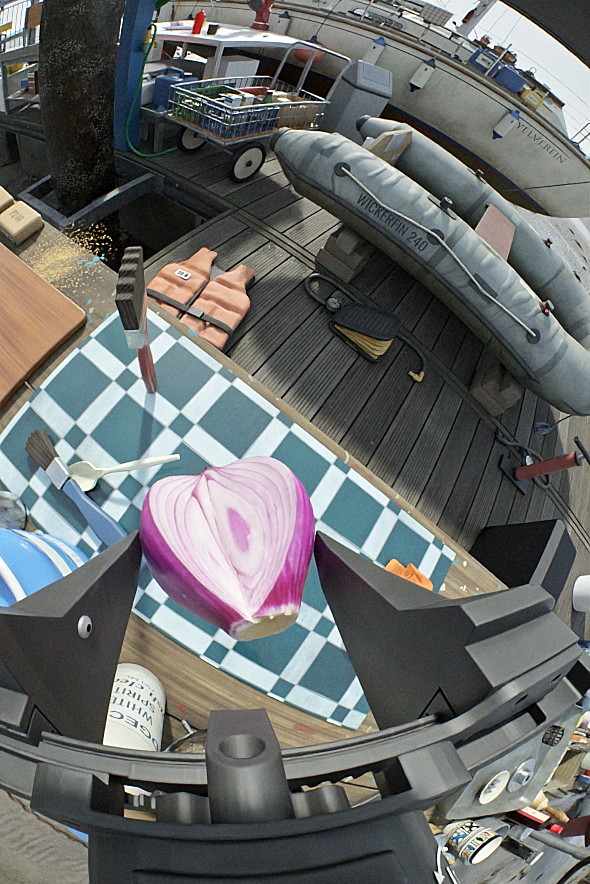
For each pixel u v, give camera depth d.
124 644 0.300
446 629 0.057
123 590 0.090
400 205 1.041
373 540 0.425
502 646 0.050
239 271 1.319
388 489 0.452
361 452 1.375
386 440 1.429
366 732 0.356
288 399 1.326
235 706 0.320
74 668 0.055
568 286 1.480
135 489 0.347
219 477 0.146
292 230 1.580
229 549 0.117
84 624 0.062
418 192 1.026
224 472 0.147
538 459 1.798
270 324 1.384
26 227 0.331
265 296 1.412
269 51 1.931
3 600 0.147
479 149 2.456
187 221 1.887
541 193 2.635
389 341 1.414
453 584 0.452
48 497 0.308
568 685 0.053
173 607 0.329
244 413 0.410
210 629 0.336
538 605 0.054
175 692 0.303
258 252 1.467
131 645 0.303
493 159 2.508
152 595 0.325
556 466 1.358
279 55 1.973
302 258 1.543
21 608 0.052
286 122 1.280
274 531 0.112
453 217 1.043
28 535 0.219
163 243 2.209
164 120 1.231
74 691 0.053
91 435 0.342
